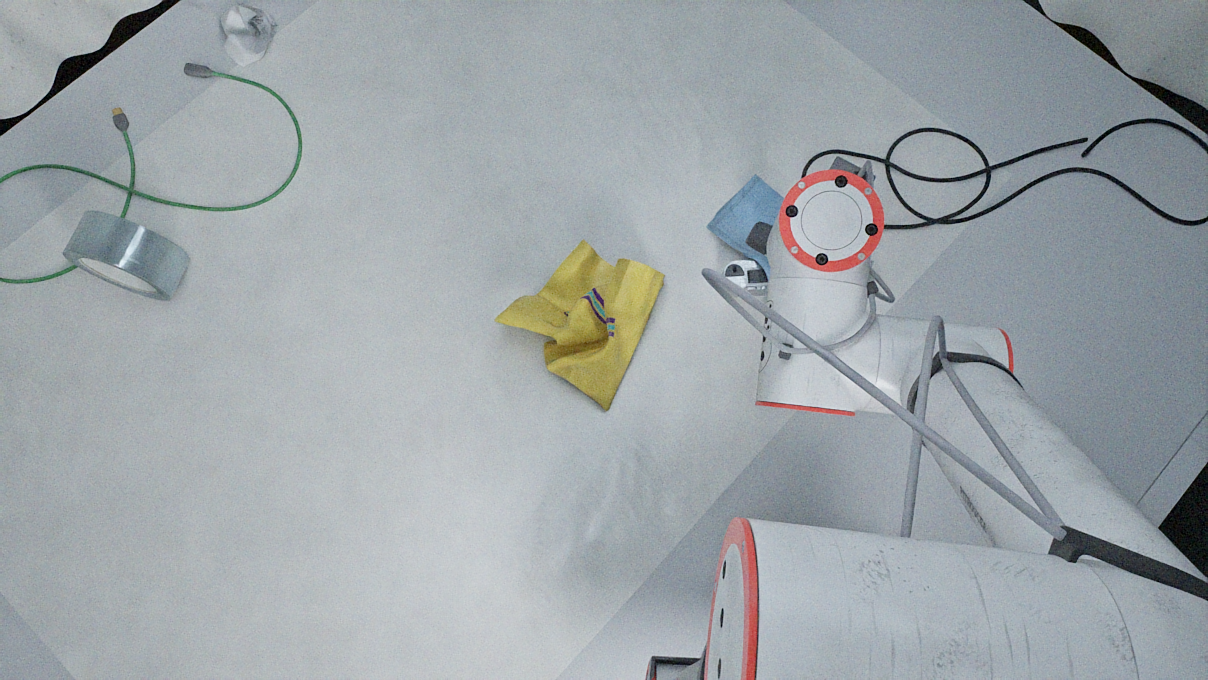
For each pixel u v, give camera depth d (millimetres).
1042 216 1106
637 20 1171
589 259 1049
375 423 1010
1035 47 1175
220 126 1111
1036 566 375
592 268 1058
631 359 1039
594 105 1133
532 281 1064
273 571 962
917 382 687
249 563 964
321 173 1097
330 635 945
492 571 968
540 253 1074
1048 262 1089
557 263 1071
